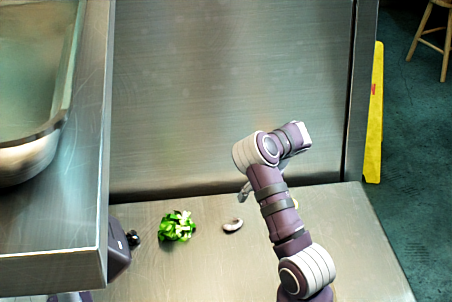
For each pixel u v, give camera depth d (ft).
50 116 1.436
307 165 5.266
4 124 1.417
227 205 5.049
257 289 4.323
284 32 4.609
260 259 4.556
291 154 3.767
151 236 4.778
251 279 4.400
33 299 4.137
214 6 4.440
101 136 1.375
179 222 4.791
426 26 14.570
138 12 4.395
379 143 9.670
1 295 1.122
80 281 1.125
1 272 1.093
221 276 4.430
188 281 4.397
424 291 8.045
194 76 4.712
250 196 5.132
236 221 4.894
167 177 5.164
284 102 4.921
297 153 3.737
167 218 4.823
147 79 4.678
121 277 4.439
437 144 10.697
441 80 12.401
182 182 5.207
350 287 4.310
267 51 4.674
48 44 1.748
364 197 5.081
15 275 1.100
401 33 14.271
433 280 8.193
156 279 4.418
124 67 4.604
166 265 4.528
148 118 4.854
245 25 4.544
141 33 4.481
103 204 1.234
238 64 4.703
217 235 4.771
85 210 1.173
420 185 9.813
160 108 4.820
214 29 4.532
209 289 4.334
